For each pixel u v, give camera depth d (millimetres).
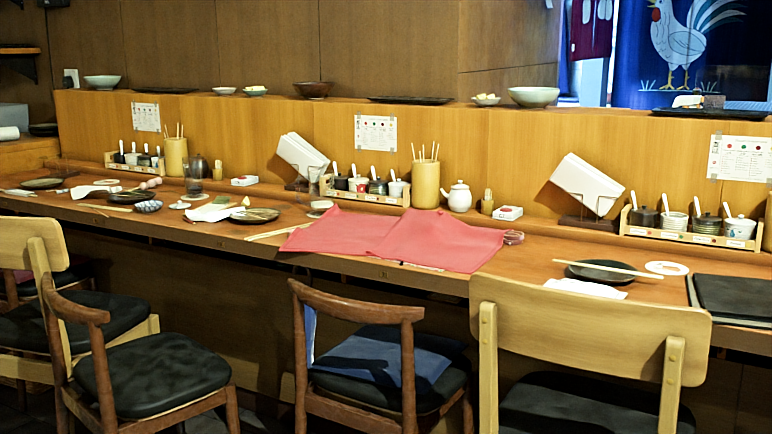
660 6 3808
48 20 3093
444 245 1705
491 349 1284
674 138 1697
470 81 2243
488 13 2311
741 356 1529
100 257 2576
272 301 2174
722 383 1527
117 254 2520
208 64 2665
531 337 1258
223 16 2574
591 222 1789
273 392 2263
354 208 2121
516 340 1281
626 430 1429
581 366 1224
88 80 2794
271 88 2534
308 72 2434
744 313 1256
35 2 3112
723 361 1515
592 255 1660
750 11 3585
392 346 1772
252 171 2426
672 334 1135
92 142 2839
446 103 2130
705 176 1680
